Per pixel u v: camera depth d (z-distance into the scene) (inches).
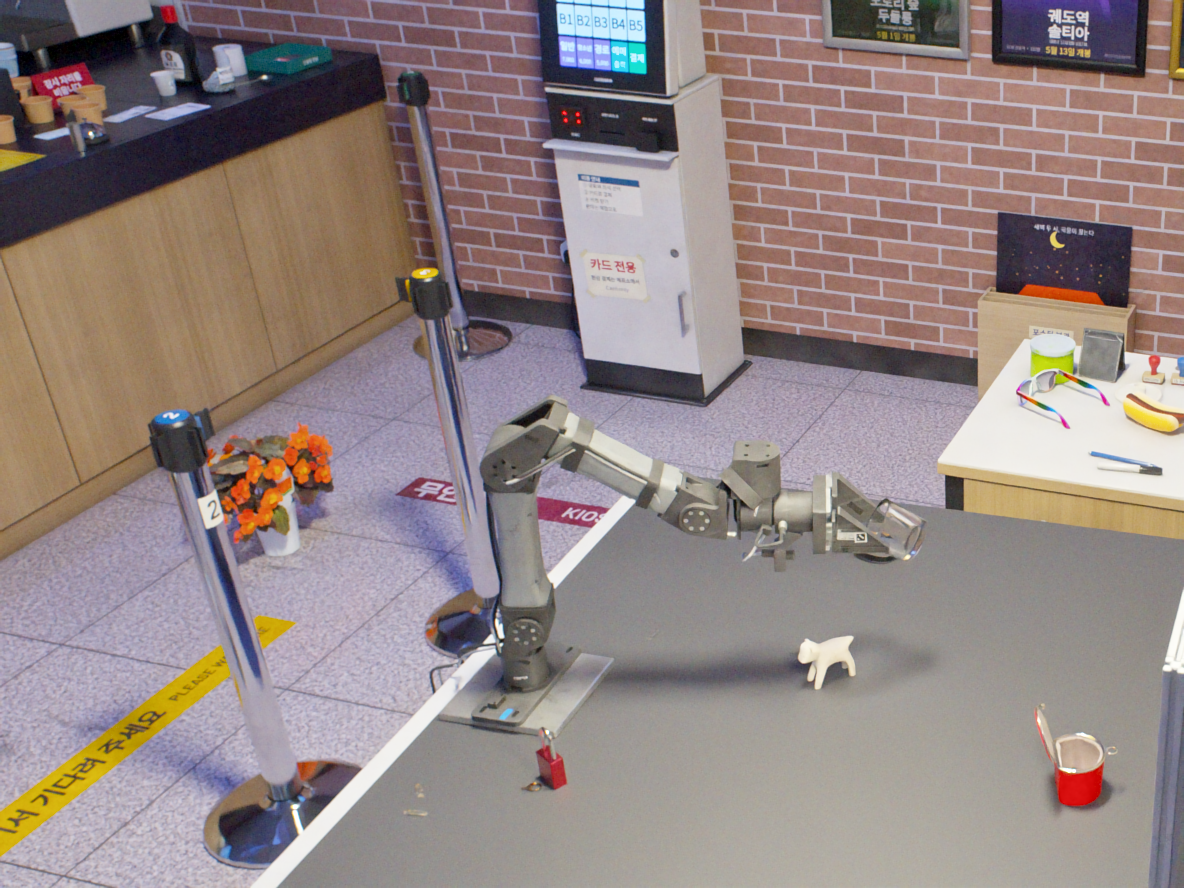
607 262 178.87
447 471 169.17
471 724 82.83
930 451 176.09
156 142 160.07
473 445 134.32
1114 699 86.28
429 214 189.21
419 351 194.86
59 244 151.56
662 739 82.22
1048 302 180.84
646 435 177.83
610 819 76.64
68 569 150.17
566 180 174.93
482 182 196.09
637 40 164.62
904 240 184.35
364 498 163.56
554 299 202.08
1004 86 171.66
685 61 170.86
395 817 76.41
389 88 192.87
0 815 119.50
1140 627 92.63
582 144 171.29
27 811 119.95
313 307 187.27
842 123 179.02
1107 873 74.13
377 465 169.98
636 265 178.02
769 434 178.81
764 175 185.02
